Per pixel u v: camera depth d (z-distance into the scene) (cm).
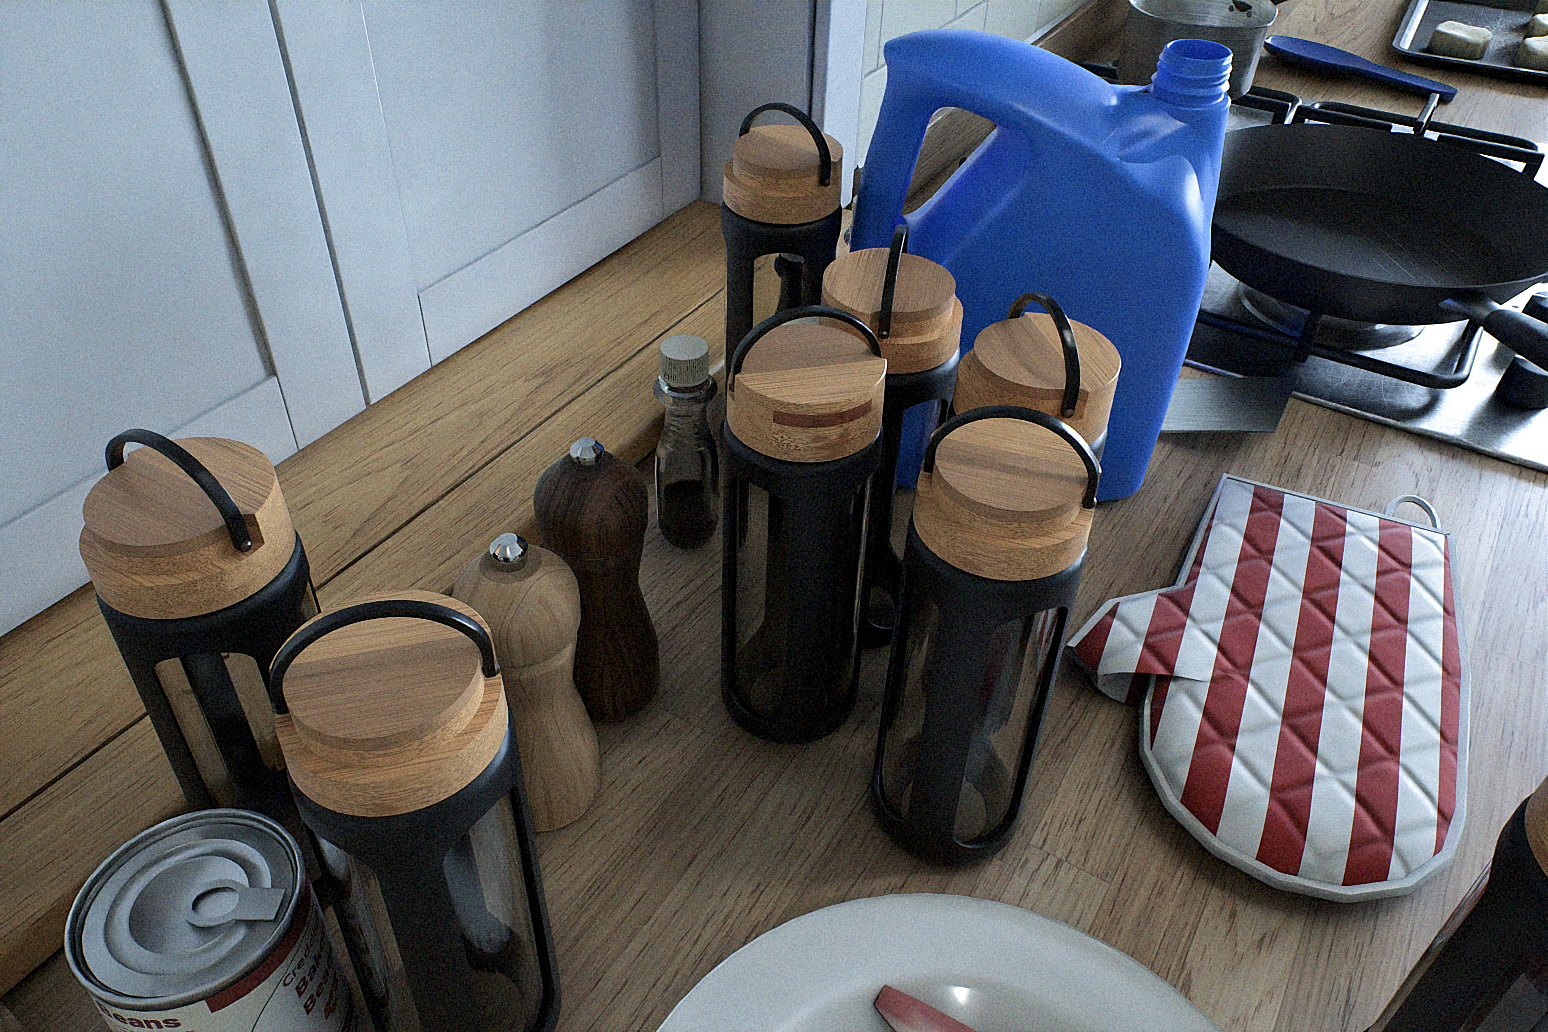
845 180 99.3
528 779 54.1
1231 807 55.6
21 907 49.4
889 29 97.5
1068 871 55.8
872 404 48.8
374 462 72.7
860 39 92.7
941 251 67.1
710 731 61.6
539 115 80.9
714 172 99.6
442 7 70.4
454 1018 42.5
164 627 41.4
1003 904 51.9
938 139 112.0
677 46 91.0
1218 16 123.3
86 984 39.0
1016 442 45.5
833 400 47.3
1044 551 43.0
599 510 53.3
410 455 73.3
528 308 87.3
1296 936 53.6
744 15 90.2
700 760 60.1
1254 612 65.4
